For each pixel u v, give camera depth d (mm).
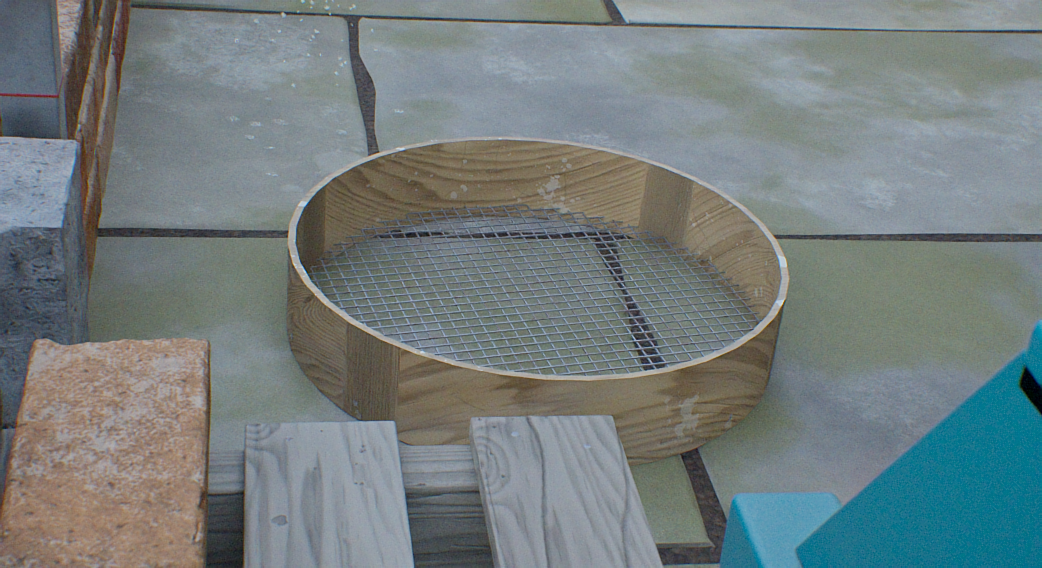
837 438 1325
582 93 1902
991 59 2109
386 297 1455
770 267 1430
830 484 1269
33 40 1168
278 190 1617
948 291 1558
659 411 1248
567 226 1575
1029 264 1622
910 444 1328
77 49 1353
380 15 2072
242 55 1905
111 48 1739
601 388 1216
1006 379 620
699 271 1550
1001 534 626
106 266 1459
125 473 901
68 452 914
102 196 1566
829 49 2096
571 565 972
